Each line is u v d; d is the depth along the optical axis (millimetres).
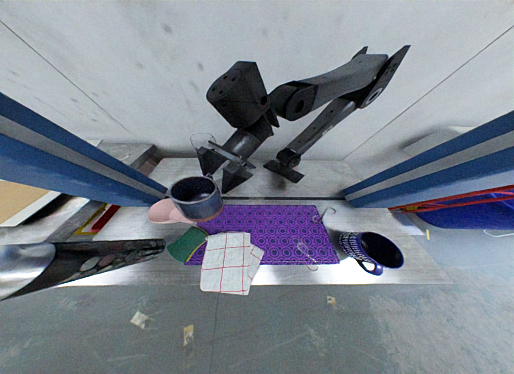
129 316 635
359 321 641
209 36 251
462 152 189
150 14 226
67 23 236
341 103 280
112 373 521
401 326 632
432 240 944
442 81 326
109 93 354
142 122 446
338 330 618
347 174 504
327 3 215
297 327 622
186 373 525
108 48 268
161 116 423
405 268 278
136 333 597
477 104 382
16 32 247
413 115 418
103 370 525
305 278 261
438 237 961
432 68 299
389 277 266
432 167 220
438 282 262
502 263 844
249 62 121
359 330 620
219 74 311
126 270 264
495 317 663
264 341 589
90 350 560
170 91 348
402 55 192
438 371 542
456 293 728
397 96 360
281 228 333
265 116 187
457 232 993
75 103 381
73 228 298
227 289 231
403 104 382
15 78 320
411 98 365
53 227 274
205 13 225
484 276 790
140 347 569
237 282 239
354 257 267
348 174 504
